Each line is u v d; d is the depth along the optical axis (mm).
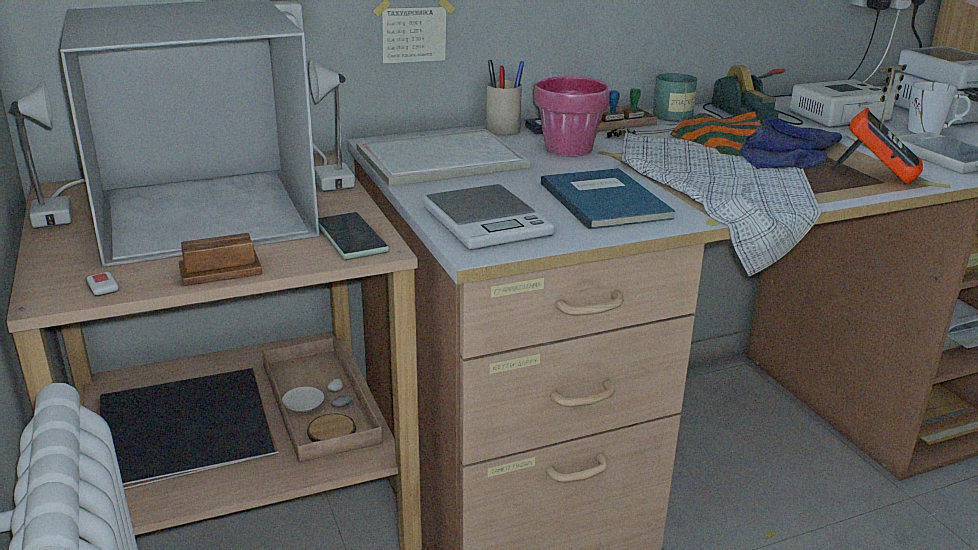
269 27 1266
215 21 1304
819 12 2075
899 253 1879
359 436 1540
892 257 1899
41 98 1278
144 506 1407
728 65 2041
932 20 2219
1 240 1274
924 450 2056
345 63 1702
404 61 1744
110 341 1762
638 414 1509
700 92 2044
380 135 1793
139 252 1297
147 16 1337
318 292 1893
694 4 1938
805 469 2014
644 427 1528
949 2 2162
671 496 1926
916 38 2224
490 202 1399
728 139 1710
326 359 1807
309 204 1396
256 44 1522
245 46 1516
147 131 1515
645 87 1982
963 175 1628
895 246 1886
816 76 2154
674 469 2010
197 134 1549
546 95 1622
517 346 1345
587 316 1372
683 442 2100
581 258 1304
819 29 2096
